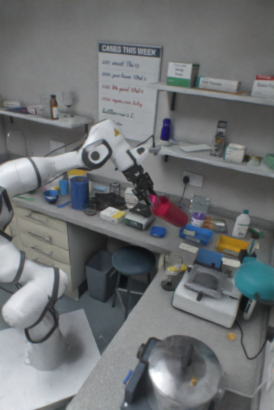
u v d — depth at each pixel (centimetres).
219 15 149.1
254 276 95.9
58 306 240.1
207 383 79.3
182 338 91.7
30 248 229.9
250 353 110.6
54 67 204.4
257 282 94.2
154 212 115.8
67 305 241.8
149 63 174.4
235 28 148.8
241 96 138.8
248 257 108.7
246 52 151.7
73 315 131.7
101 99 199.5
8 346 115.9
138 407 88.9
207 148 173.8
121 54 179.0
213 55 158.9
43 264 225.1
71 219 187.0
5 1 196.3
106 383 96.5
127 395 87.2
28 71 215.3
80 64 194.9
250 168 153.7
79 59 193.5
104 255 251.6
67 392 102.4
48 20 189.7
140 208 186.1
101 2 170.5
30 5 190.1
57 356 108.5
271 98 139.2
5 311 85.0
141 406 89.2
